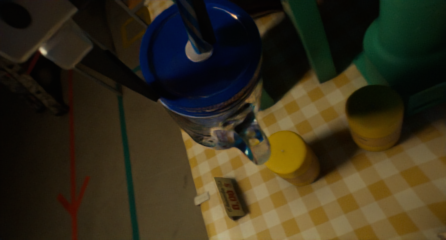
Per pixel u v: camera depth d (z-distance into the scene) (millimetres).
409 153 389
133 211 1588
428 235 350
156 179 1591
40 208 2071
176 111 162
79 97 2394
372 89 348
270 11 591
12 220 2192
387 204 379
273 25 606
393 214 372
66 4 78
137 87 130
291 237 426
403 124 406
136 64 2140
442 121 385
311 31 378
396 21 316
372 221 381
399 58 367
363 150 420
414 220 360
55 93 2659
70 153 2139
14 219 2185
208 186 536
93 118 2161
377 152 409
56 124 2423
